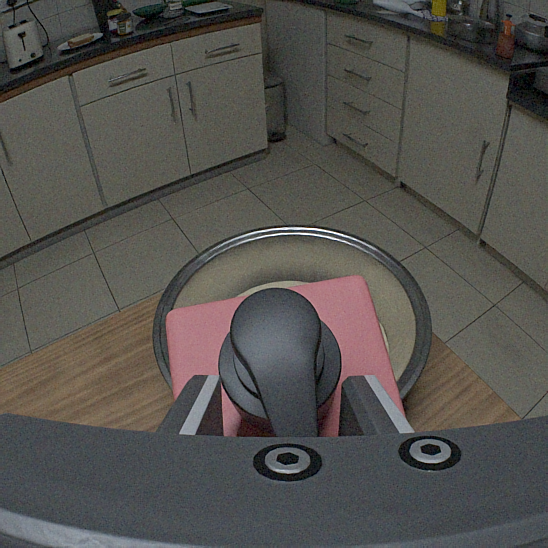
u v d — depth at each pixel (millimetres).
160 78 1801
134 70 1710
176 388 154
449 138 1703
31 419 57
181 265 1866
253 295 107
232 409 144
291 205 2126
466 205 1780
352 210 2082
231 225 2038
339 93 2195
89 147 1829
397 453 53
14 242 1840
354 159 2410
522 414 1285
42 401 468
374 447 54
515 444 51
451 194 1833
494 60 1285
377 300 484
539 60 1328
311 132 2560
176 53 1765
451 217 1972
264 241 506
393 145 2027
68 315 1688
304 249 513
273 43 2466
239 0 2240
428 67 1616
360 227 1992
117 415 459
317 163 2395
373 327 161
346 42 1959
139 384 488
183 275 464
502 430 55
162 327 416
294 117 2646
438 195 1908
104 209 2075
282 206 2123
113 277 1833
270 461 51
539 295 1651
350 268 501
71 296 1764
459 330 1558
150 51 1695
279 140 2593
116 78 1648
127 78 1716
